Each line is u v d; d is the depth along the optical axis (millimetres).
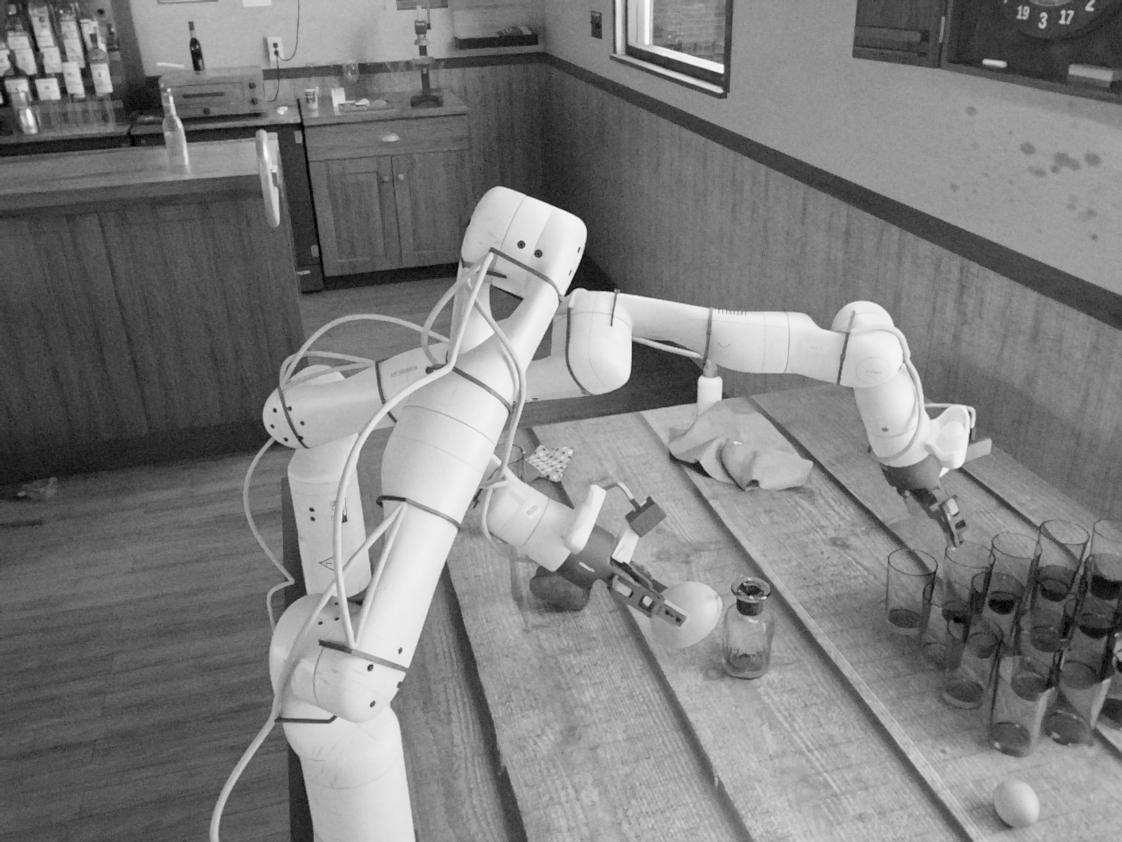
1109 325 1892
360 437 785
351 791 898
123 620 2842
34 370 3438
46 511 3400
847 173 2725
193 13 5207
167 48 5245
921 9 2160
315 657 839
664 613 1168
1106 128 1832
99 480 3584
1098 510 1987
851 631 1413
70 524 3319
